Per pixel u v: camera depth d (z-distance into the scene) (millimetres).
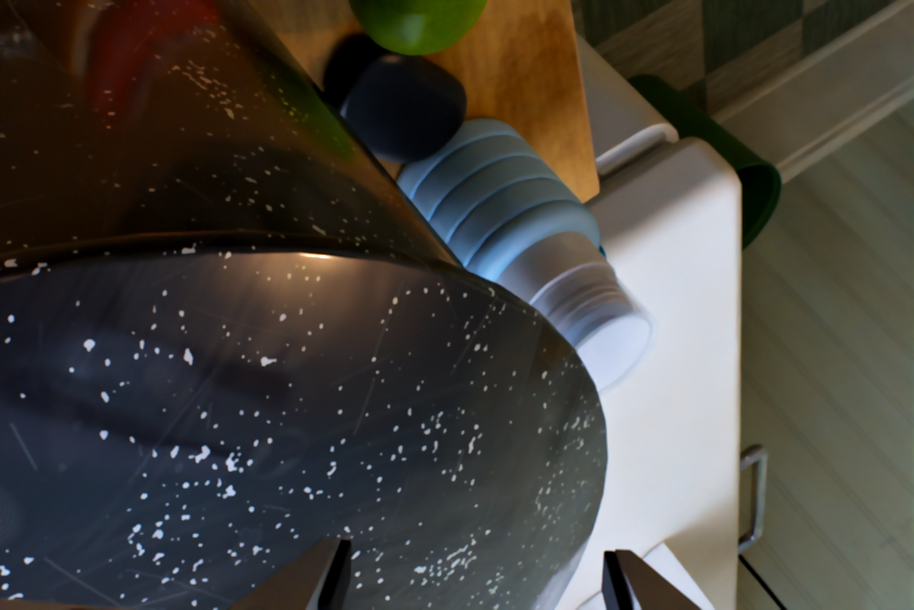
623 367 574
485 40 573
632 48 2106
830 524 1953
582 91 636
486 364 271
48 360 198
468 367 266
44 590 214
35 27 258
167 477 218
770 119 2354
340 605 210
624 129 819
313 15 508
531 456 301
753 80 2367
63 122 236
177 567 231
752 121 2359
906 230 2200
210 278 212
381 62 523
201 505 226
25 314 194
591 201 796
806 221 2246
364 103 533
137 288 204
